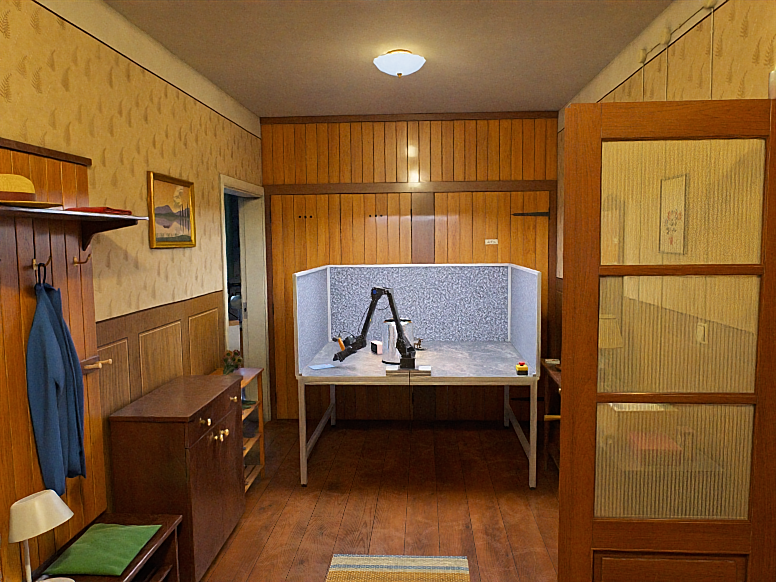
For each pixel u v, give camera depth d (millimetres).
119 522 2472
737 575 1890
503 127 5000
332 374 3833
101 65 2561
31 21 2093
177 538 2620
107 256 2609
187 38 3077
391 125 5049
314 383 3805
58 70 2253
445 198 5067
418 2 2648
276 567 2918
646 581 1908
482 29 3002
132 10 2687
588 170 1805
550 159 5002
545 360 3981
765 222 1776
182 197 3409
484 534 3225
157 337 3099
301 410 3835
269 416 5301
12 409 1969
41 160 2130
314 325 4436
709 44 2318
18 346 2002
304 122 5064
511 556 2995
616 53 3409
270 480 3987
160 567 2529
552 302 5096
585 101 4116
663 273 1814
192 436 2620
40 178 2124
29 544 2043
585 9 2743
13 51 2000
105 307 2590
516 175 5029
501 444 4637
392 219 5108
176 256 3346
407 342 3805
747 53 2044
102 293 2566
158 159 3121
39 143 2141
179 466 2589
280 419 5351
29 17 2081
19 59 2030
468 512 3488
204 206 3781
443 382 3763
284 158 5123
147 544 2290
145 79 2973
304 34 3047
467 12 2772
